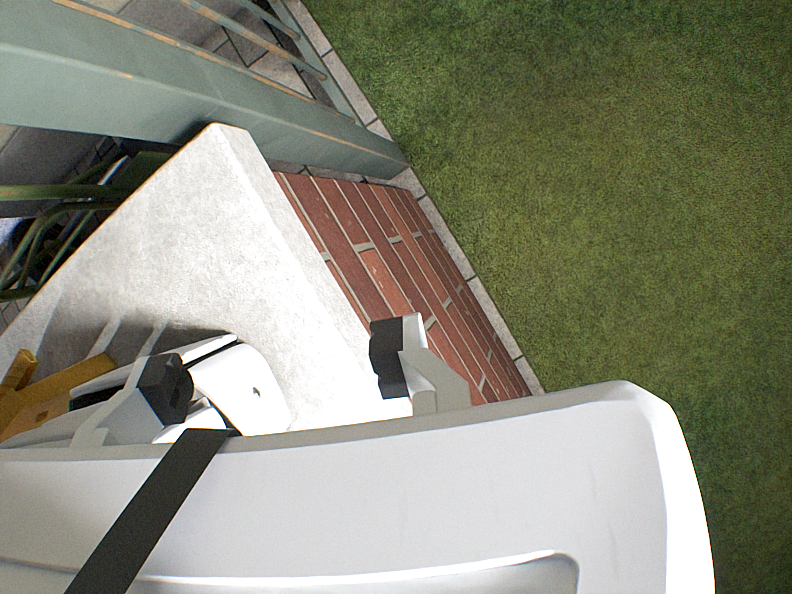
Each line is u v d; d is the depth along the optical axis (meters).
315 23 1.188
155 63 0.355
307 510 0.103
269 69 1.228
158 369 0.163
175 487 0.106
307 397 0.414
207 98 0.412
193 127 0.441
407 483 0.104
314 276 0.419
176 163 0.412
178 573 0.094
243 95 0.488
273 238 0.402
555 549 0.086
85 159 1.382
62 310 0.461
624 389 0.111
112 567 0.085
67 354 0.467
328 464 0.111
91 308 0.452
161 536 0.092
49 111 0.284
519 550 0.088
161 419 0.166
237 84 0.488
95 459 0.123
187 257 0.420
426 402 0.130
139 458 0.121
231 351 0.383
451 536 0.093
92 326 0.454
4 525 0.107
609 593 0.077
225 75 0.472
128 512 0.099
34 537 0.104
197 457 0.115
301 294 0.403
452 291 1.011
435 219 1.196
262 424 0.352
